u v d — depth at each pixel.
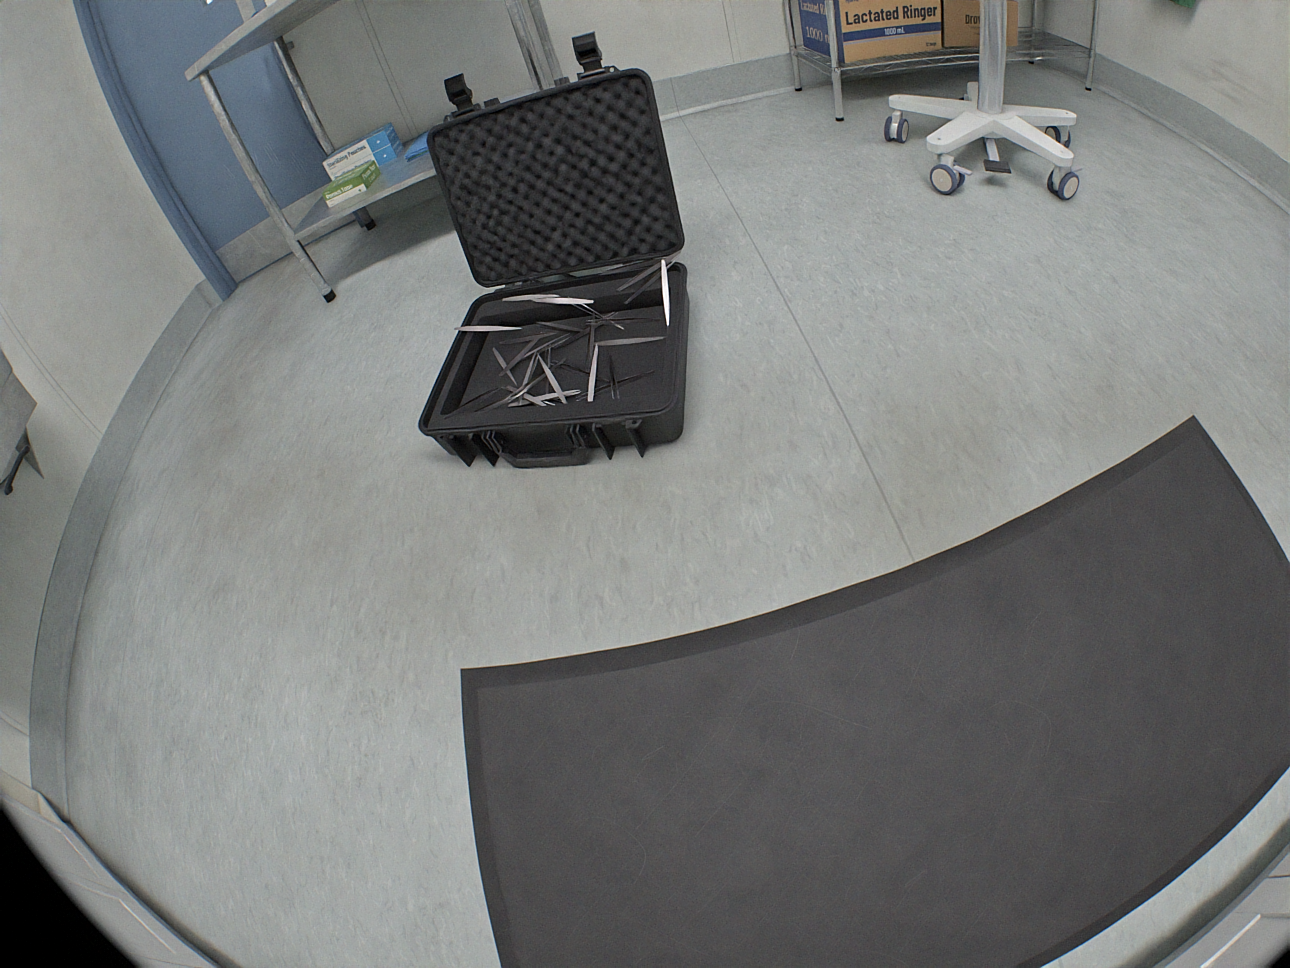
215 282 1.699
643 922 0.312
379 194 1.238
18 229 0.577
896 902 0.289
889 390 0.781
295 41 1.231
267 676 0.558
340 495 0.828
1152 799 0.263
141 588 0.690
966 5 1.375
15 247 0.570
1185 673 0.353
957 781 0.376
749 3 1.575
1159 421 0.612
